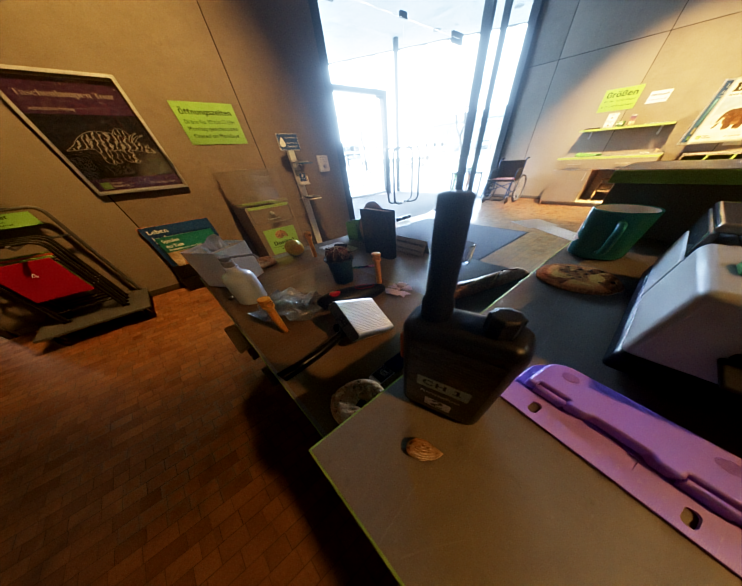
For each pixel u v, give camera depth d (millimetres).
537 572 105
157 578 630
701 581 100
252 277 585
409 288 631
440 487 134
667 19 2746
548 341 227
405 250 887
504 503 126
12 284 1296
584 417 156
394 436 160
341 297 556
